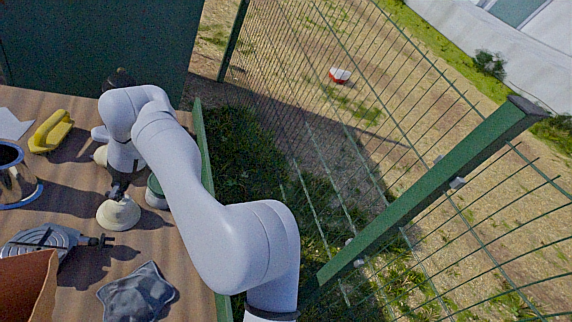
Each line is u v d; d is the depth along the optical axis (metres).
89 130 1.079
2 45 1.302
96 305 0.760
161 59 1.476
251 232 0.320
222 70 3.019
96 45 1.361
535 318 0.745
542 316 0.736
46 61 1.366
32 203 0.859
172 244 0.924
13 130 0.979
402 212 1.024
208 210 0.338
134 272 0.827
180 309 0.819
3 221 0.813
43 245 0.755
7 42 1.294
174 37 1.415
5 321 0.587
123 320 0.744
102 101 0.492
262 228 0.332
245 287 0.320
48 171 0.931
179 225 0.371
